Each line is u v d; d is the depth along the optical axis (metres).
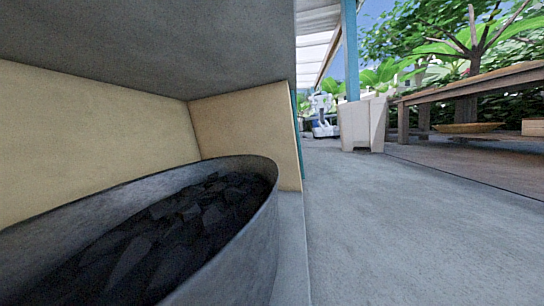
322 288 0.213
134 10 0.154
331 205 0.428
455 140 1.161
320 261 0.255
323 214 0.388
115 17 0.160
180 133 0.519
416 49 3.690
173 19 0.170
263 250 0.150
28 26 0.161
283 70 0.349
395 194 0.456
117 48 0.212
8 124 0.212
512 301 0.179
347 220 0.356
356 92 1.374
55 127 0.253
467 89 0.749
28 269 0.142
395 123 2.488
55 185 0.245
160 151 0.436
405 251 0.259
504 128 1.186
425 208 0.374
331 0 1.490
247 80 0.394
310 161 0.984
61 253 0.168
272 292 0.190
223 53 0.251
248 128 0.495
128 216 0.252
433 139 1.397
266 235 0.156
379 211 0.379
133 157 0.364
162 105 0.463
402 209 0.378
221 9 0.162
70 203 0.192
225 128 0.528
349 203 0.429
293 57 0.289
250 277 0.126
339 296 0.201
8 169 0.208
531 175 0.497
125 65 0.260
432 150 0.972
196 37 0.204
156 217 0.214
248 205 0.241
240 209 0.243
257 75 0.365
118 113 0.345
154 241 0.174
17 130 0.218
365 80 4.692
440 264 0.231
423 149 1.025
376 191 0.486
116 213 0.237
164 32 0.189
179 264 0.129
